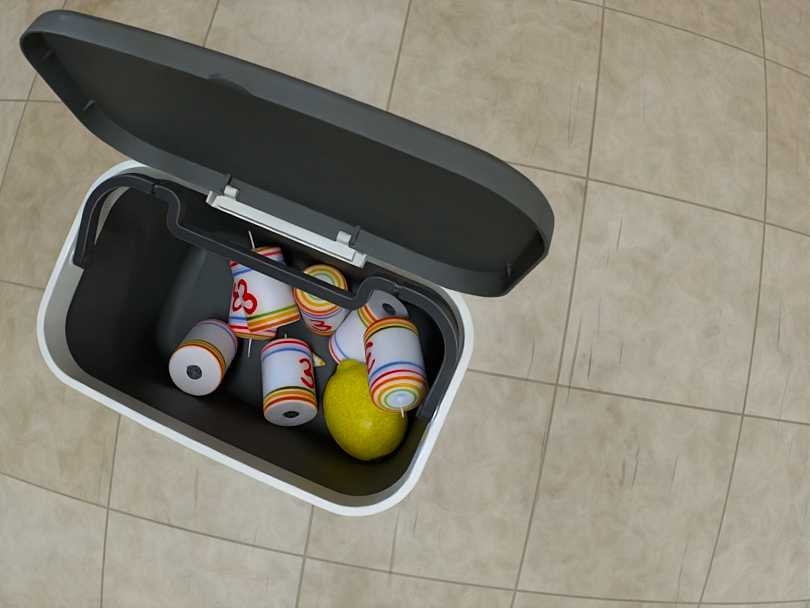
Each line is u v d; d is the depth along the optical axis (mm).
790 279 662
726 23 685
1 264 655
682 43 681
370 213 376
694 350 655
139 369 551
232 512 639
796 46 685
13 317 651
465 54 676
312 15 679
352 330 586
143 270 557
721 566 638
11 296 653
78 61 308
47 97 670
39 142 666
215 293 653
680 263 662
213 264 655
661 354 654
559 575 637
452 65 675
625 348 655
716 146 672
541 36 679
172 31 677
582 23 681
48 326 420
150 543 635
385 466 539
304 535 638
